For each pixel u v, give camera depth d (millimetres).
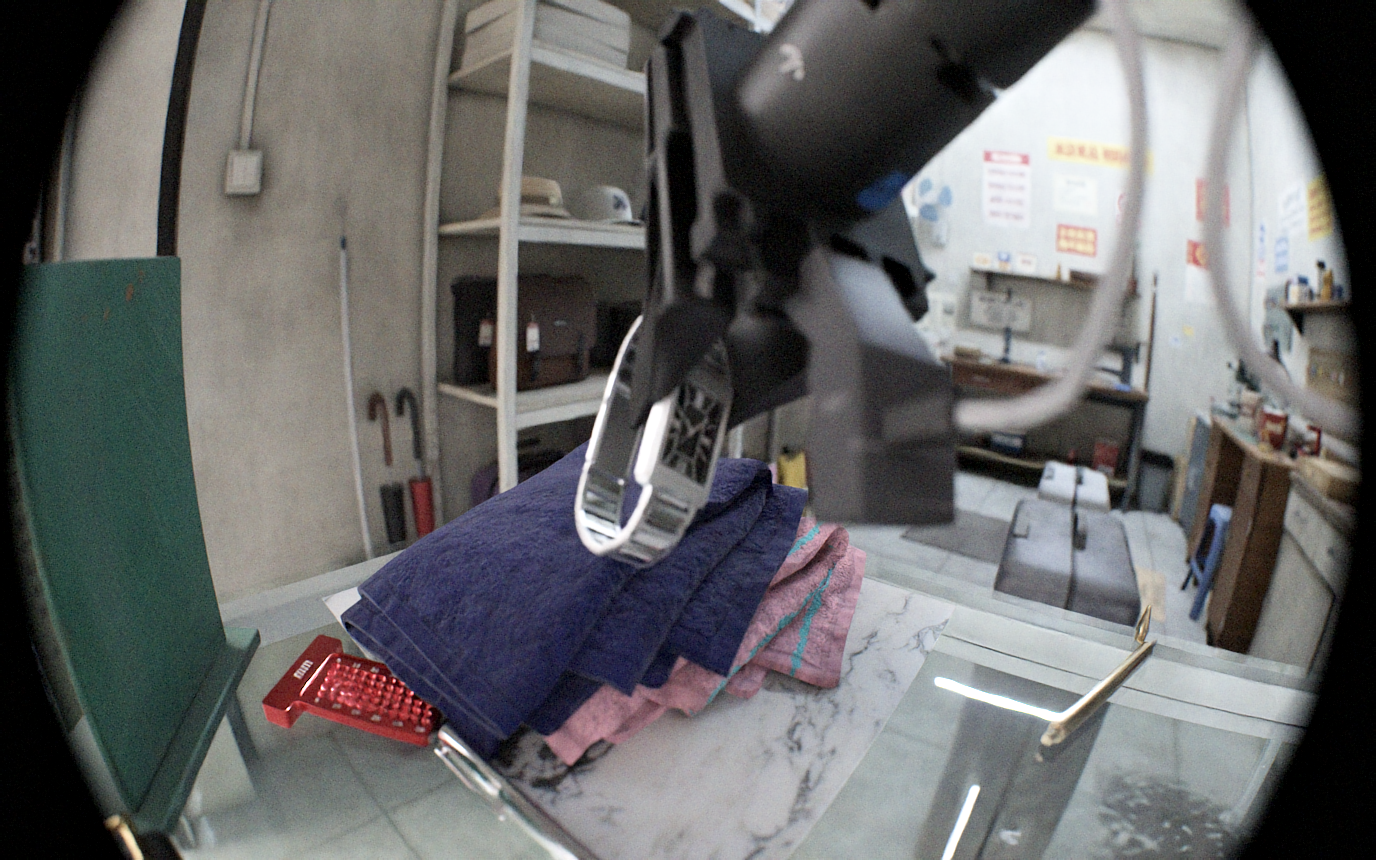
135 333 154
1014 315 4156
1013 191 4006
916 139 133
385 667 239
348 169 1261
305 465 1304
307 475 1312
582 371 1637
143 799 121
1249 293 2861
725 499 302
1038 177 3856
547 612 231
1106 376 3750
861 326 130
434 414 1561
